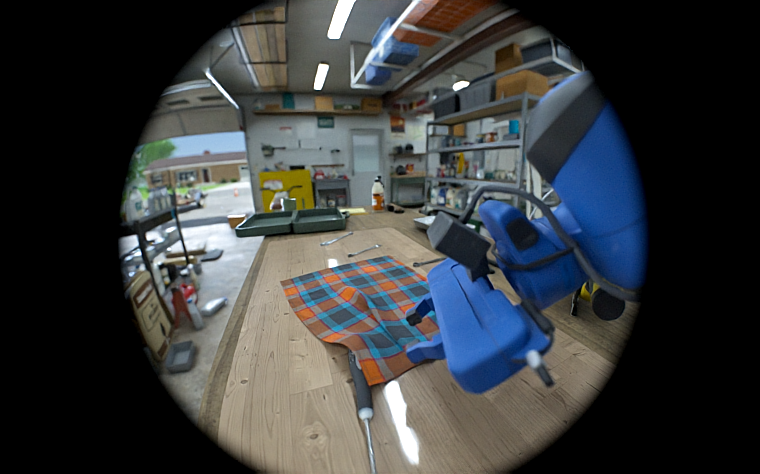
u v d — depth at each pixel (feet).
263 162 16.590
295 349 1.096
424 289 1.618
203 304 6.398
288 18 7.151
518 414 0.732
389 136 19.374
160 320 4.396
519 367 0.562
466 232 0.686
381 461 0.620
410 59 7.564
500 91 7.360
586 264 0.584
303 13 6.977
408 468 0.596
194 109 12.273
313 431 0.712
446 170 12.274
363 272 1.906
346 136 18.174
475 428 0.705
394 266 2.004
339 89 16.031
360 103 17.825
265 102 15.500
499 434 0.672
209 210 24.173
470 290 0.846
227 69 10.631
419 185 21.615
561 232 0.627
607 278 0.595
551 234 0.697
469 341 0.628
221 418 0.718
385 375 0.925
